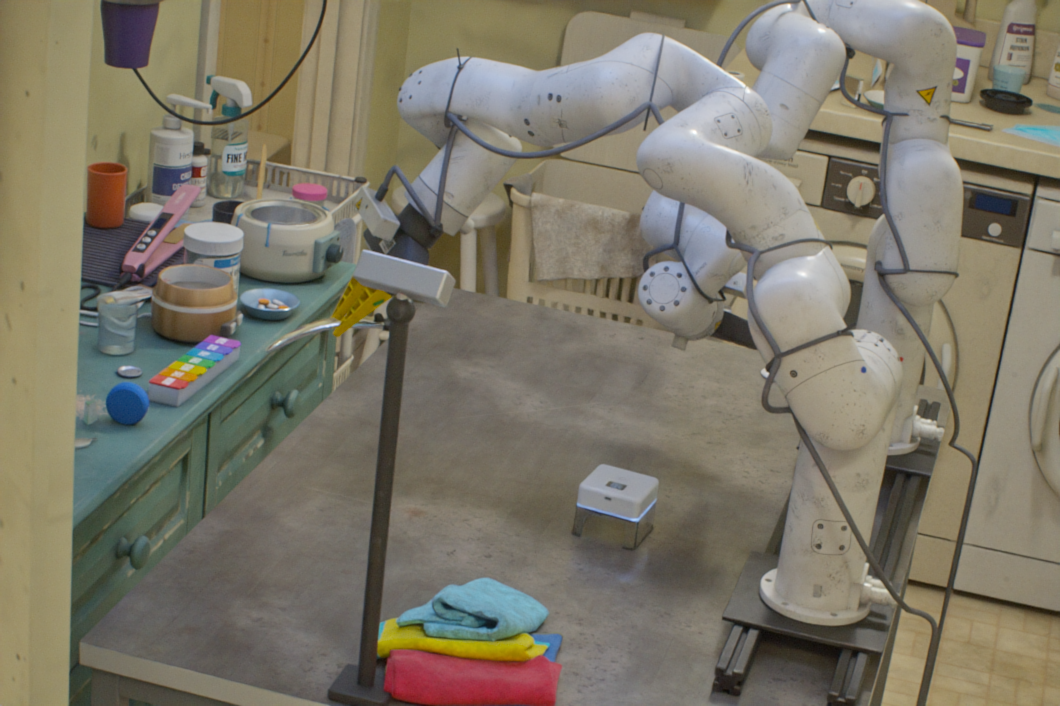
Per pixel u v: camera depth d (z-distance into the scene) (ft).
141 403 8.351
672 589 8.218
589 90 7.613
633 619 7.960
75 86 4.528
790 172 13.295
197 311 9.146
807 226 7.454
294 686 7.224
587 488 8.451
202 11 11.743
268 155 16.480
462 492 8.766
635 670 7.616
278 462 8.807
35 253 4.637
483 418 9.478
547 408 9.670
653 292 8.634
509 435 9.346
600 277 14.669
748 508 8.969
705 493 9.052
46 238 4.626
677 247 8.613
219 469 9.316
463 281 15.363
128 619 7.486
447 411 9.500
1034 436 13.250
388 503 6.937
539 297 14.926
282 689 7.196
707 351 10.572
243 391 9.331
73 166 4.605
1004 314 13.321
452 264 16.293
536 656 7.387
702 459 9.369
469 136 7.879
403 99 8.191
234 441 9.364
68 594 5.052
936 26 8.545
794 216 7.424
